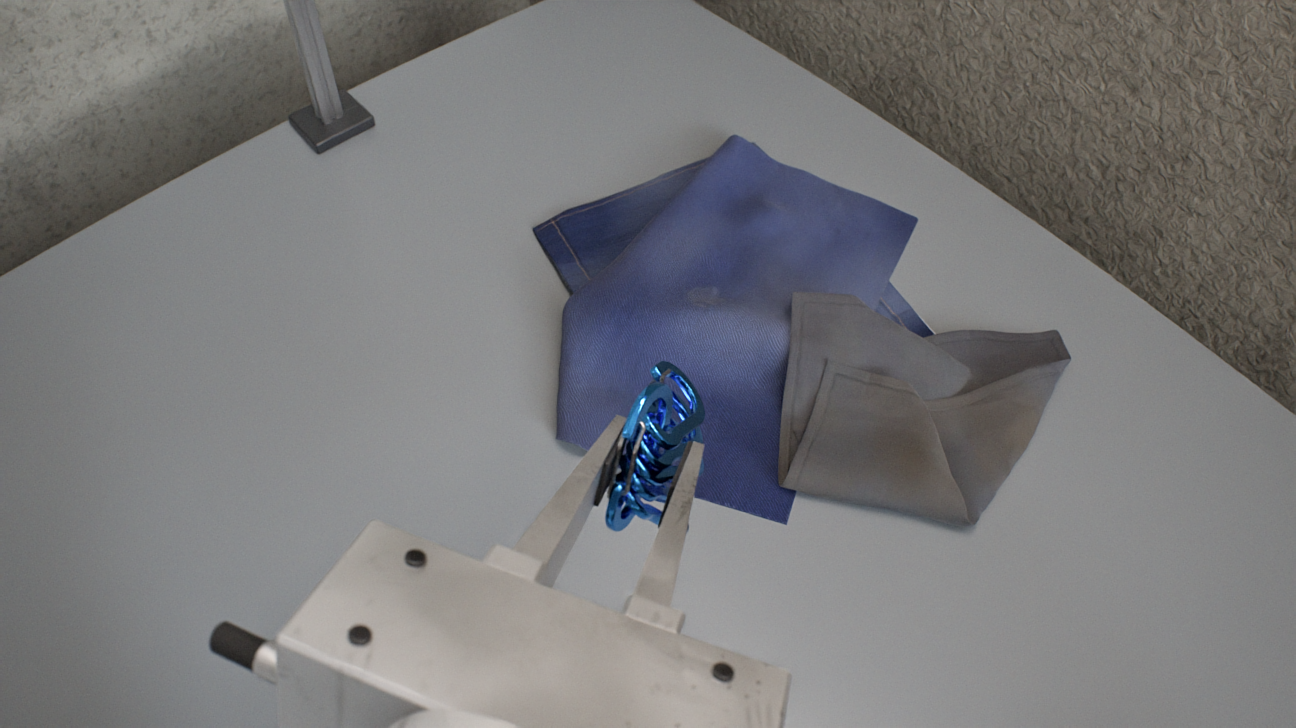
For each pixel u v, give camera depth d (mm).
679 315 626
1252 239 630
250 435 592
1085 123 704
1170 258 701
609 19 895
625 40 872
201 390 614
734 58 856
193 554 538
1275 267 624
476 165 757
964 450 585
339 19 1128
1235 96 585
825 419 596
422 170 753
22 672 484
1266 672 495
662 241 675
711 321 627
